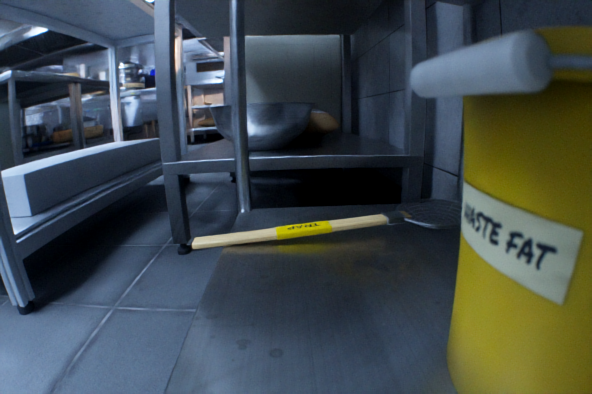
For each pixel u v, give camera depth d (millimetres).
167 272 640
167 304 523
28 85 1761
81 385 316
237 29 432
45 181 596
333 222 413
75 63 4100
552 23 293
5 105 1475
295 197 1229
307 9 750
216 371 186
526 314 106
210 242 381
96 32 1128
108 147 1026
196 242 380
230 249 377
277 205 1126
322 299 271
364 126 1363
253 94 1560
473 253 143
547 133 87
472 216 142
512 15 369
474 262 142
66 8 774
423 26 605
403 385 172
